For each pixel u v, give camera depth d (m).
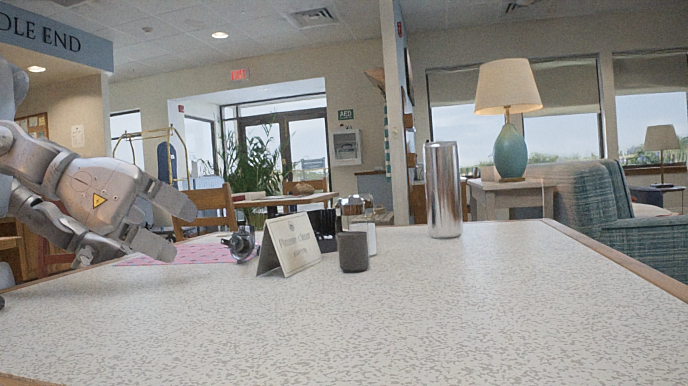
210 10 4.334
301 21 4.903
